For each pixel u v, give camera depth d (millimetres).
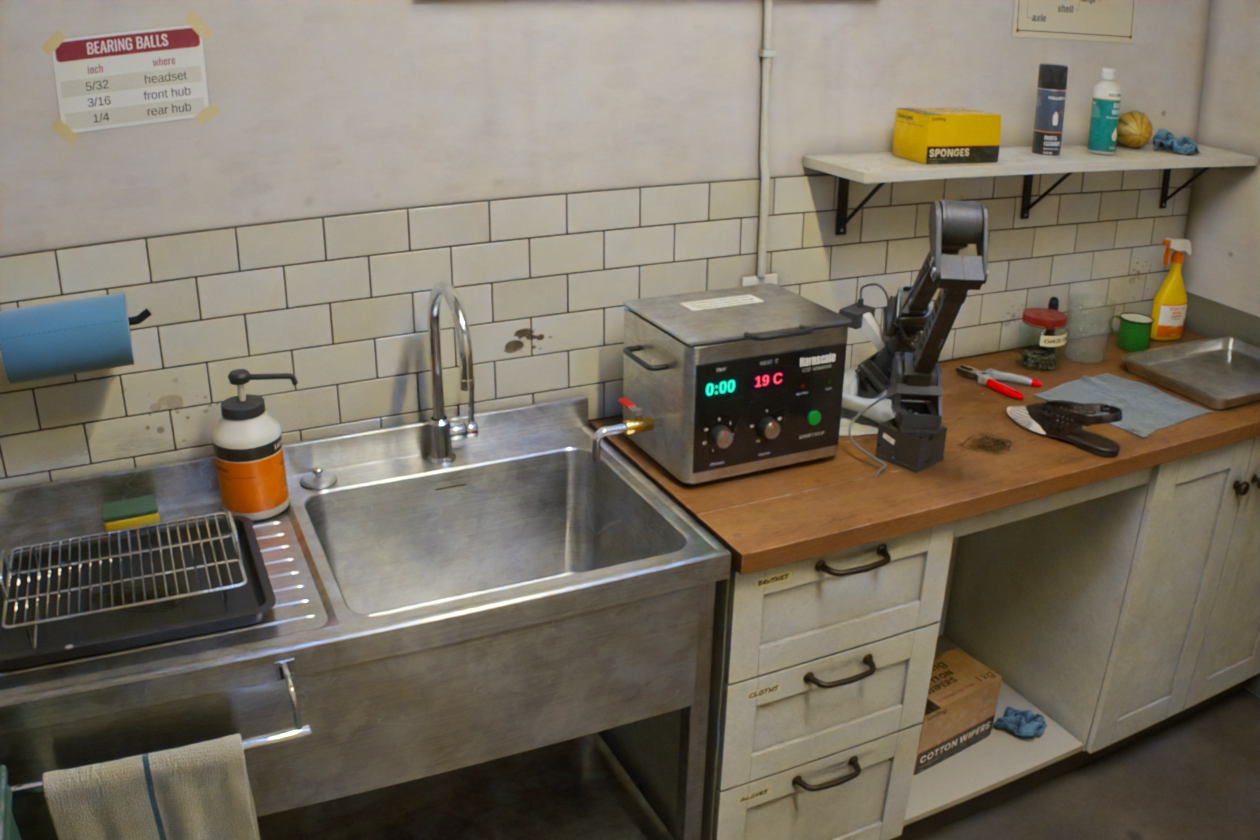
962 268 1663
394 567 2022
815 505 1861
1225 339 2630
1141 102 2537
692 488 1927
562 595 1616
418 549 2031
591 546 2141
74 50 1602
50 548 1605
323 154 1825
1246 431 2185
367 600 2021
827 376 1942
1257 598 2513
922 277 1831
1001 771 2347
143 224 1743
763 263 2220
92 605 1558
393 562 2018
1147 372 2416
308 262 1875
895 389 1982
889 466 2004
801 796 2024
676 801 2103
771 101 2129
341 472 1994
